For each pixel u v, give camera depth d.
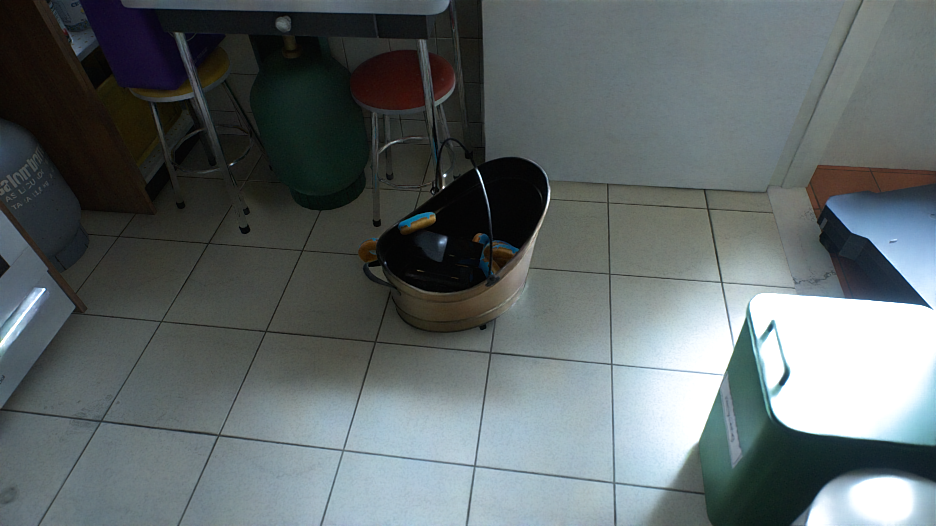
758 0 1.470
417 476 1.317
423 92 1.438
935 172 1.922
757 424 0.950
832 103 1.686
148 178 1.898
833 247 1.689
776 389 0.906
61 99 1.647
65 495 1.323
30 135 1.633
